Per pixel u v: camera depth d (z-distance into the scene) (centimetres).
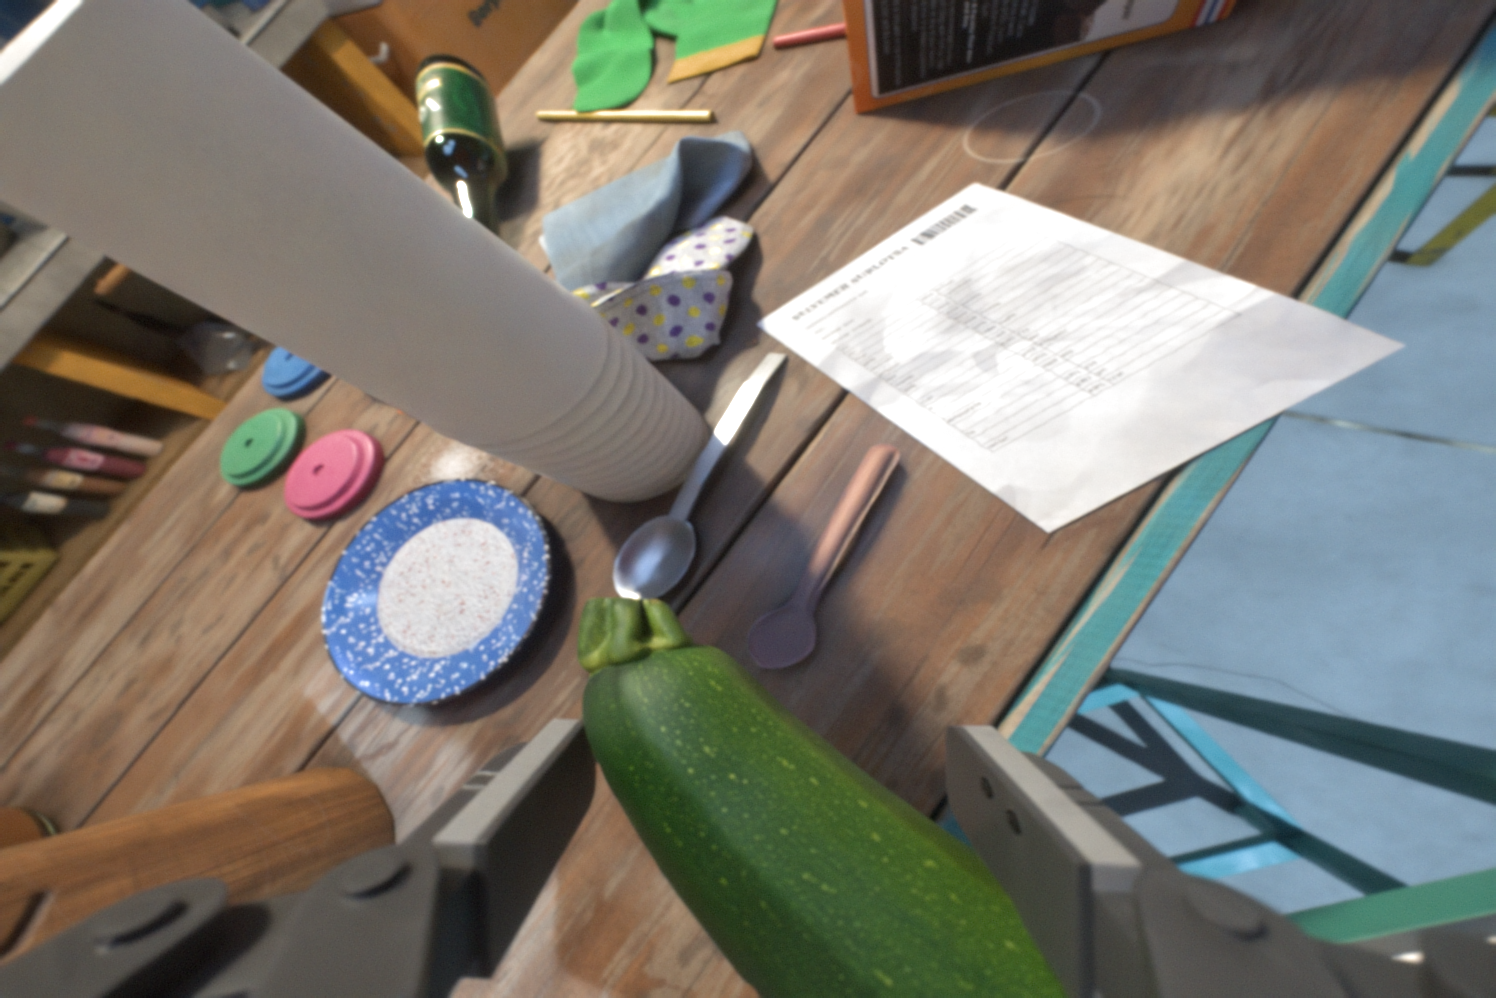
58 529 154.3
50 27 7.6
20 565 140.5
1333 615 79.7
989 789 7.2
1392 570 79.1
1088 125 25.0
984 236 24.8
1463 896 21.6
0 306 106.5
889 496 22.0
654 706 7.9
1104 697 75.8
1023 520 19.8
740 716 8.0
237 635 34.9
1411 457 83.0
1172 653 85.0
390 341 13.0
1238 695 53.2
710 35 38.9
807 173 30.8
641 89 40.7
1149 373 19.9
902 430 22.8
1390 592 78.3
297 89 10.2
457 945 5.4
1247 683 80.5
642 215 29.3
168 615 38.6
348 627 29.5
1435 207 94.2
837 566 21.7
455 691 24.8
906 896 6.4
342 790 25.0
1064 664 17.7
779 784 7.3
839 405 25.3
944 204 26.3
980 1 24.8
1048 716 17.3
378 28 138.0
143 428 158.3
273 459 39.4
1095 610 17.9
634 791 7.6
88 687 39.1
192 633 36.7
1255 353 18.9
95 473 159.2
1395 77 20.6
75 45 7.6
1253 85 22.7
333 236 10.8
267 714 31.0
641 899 19.9
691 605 23.5
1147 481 18.7
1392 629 76.8
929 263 25.4
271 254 10.5
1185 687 62.2
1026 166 25.5
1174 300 20.6
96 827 19.9
